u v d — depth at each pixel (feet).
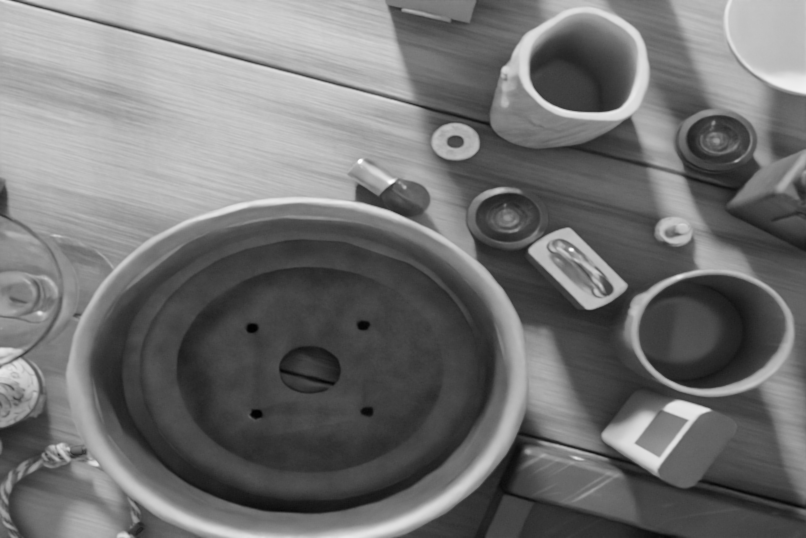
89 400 2.295
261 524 2.315
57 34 2.653
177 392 2.568
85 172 2.641
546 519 2.554
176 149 2.643
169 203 2.639
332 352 2.572
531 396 2.623
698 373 2.571
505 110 2.493
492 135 2.644
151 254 2.301
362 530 2.286
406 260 2.561
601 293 2.418
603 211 2.638
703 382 2.462
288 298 2.576
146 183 2.640
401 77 2.649
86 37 2.653
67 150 2.643
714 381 2.439
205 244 2.357
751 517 2.450
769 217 2.466
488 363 2.400
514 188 2.568
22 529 2.612
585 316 2.629
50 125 2.645
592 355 2.626
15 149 2.643
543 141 2.527
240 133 2.645
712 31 2.653
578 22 2.316
